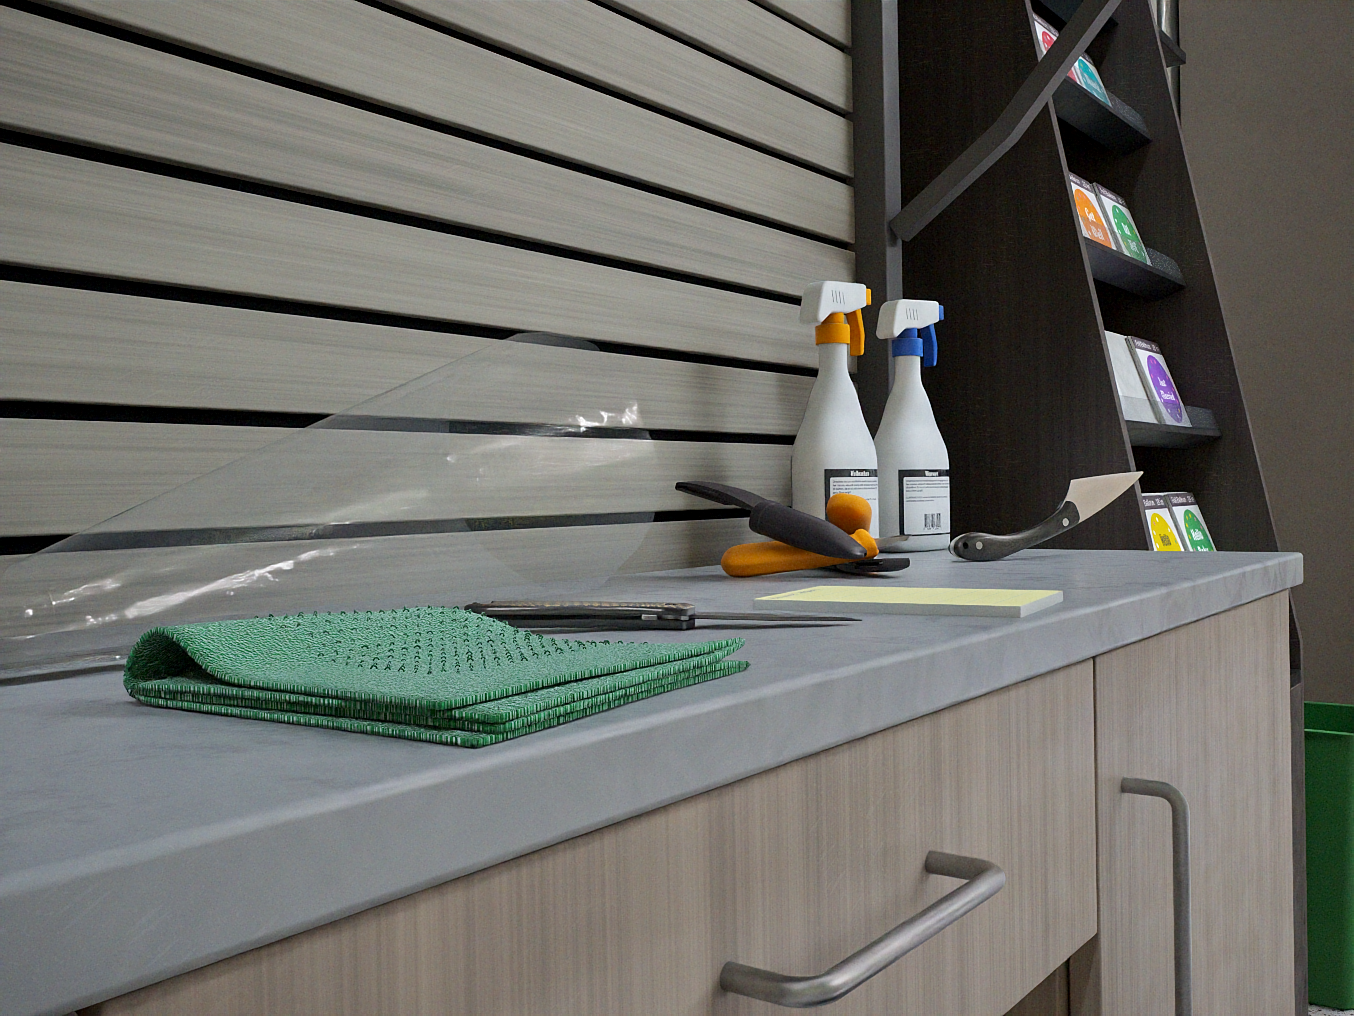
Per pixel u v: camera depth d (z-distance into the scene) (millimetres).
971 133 1537
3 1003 230
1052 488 1485
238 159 815
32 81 709
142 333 761
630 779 376
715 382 1244
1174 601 838
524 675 396
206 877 263
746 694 428
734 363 1293
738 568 985
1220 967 971
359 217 893
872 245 1464
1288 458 2672
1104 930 754
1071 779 712
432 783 314
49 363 715
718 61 1254
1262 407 2701
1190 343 2002
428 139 946
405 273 927
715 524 1242
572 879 373
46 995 236
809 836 482
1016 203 1505
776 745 441
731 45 1273
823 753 492
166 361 773
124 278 756
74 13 738
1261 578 1043
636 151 1147
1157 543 1770
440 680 390
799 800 476
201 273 793
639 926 398
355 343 889
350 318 901
